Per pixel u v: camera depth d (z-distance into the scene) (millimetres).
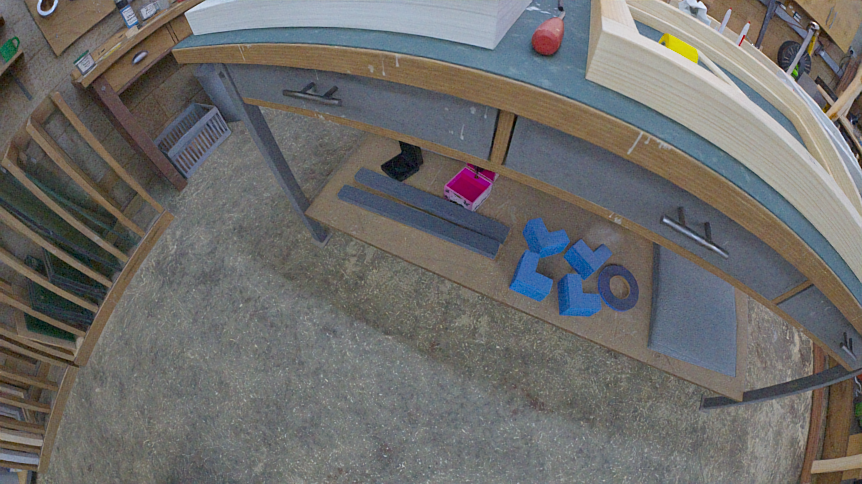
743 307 688
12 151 452
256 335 987
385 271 1090
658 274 763
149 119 1278
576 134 248
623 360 870
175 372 909
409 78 288
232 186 1350
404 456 785
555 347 921
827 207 117
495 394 864
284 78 447
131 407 819
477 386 881
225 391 884
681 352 638
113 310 1037
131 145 1170
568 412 811
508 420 820
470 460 768
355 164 1058
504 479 728
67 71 665
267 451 788
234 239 1193
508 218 916
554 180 376
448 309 1010
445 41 275
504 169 411
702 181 198
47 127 684
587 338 722
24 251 713
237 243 1182
